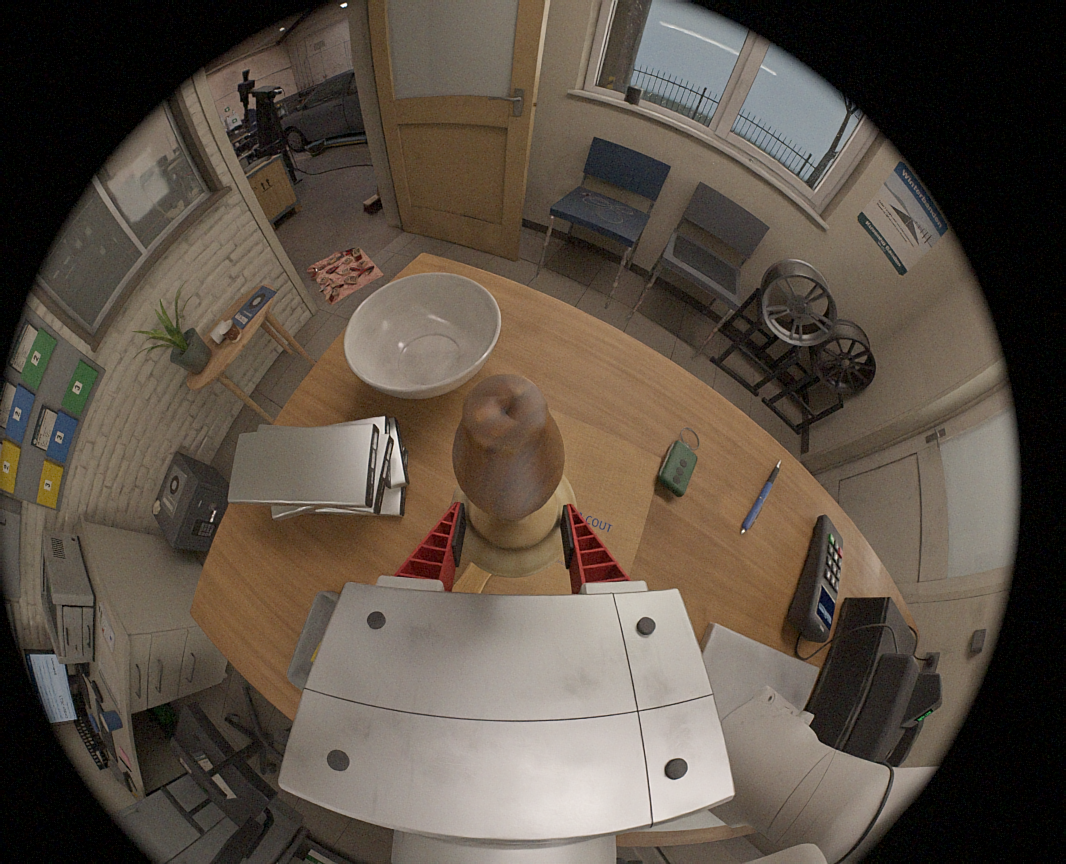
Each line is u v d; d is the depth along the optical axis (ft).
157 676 1.580
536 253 5.277
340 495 0.682
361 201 5.761
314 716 0.192
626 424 1.034
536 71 1.387
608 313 4.979
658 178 2.991
